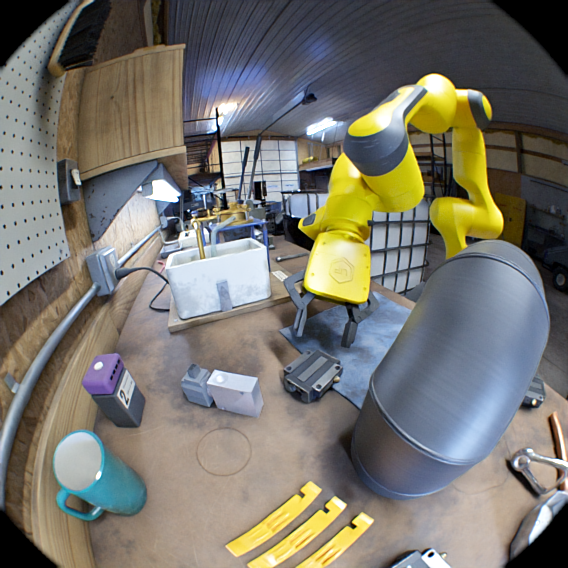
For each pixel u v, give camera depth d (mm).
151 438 226
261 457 214
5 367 89
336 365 310
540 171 2396
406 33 1662
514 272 97
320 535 117
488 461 126
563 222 2101
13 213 111
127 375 255
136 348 415
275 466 202
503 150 3391
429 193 6940
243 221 653
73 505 72
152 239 1216
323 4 1220
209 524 128
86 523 66
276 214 6910
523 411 155
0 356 85
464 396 96
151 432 235
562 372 655
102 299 435
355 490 162
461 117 295
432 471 94
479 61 1287
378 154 228
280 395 306
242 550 99
